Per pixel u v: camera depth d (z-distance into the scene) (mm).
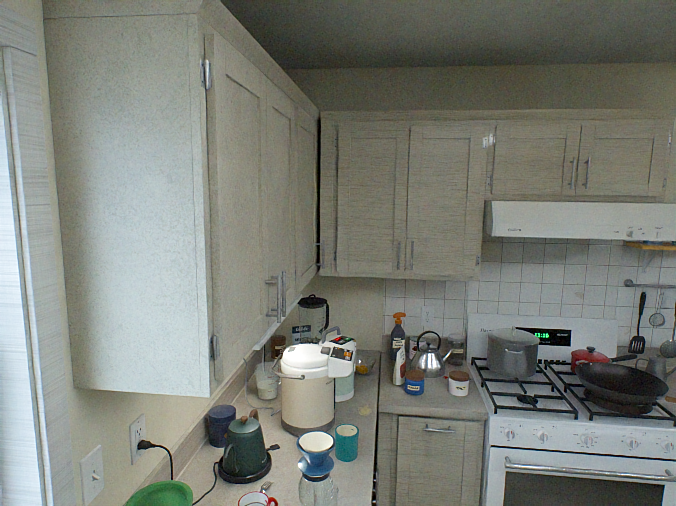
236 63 945
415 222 2059
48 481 867
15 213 783
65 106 850
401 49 1979
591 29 1703
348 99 2326
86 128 851
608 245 2274
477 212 2019
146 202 859
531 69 2199
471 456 1899
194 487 1352
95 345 920
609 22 1630
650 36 1772
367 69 2292
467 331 2376
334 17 1616
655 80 2141
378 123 2032
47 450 857
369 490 1349
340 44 1921
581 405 1943
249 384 2059
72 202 878
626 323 2322
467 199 2016
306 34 1800
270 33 1794
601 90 2176
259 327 1178
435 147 2006
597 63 2158
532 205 1882
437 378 2151
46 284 839
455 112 1966
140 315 897
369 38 1839
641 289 2287
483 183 2016
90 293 903
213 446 1564
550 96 2207
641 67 2139
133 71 823
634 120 1902
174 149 837
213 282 895
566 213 1853
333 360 1612
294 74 2340
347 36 1818
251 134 1085
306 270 1860
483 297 2391
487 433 1855
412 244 2033
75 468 957
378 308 2477
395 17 1609
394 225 2073
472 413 1844
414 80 2273
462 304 2410
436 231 2062
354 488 1357
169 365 907
